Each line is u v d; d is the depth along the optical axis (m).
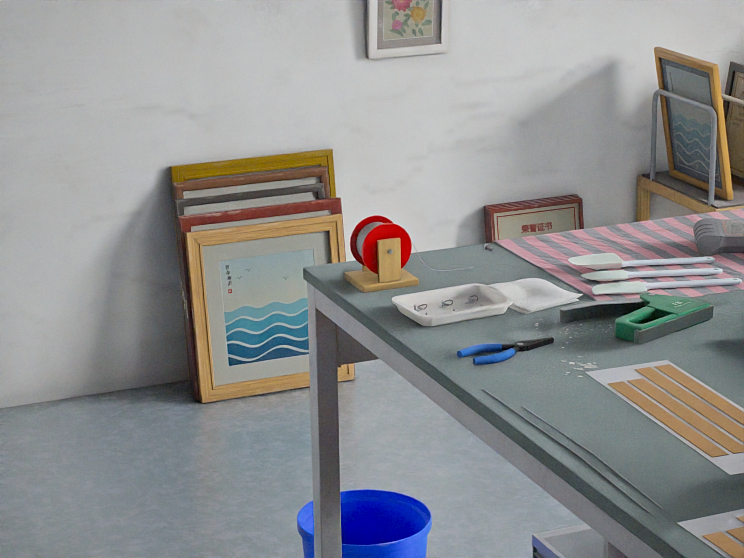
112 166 4.969
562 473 2.414
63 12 4.809
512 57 5.337
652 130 5.495
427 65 5.242
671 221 3.500
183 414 4.966
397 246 3.121
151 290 5.105
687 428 2.518
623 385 2.678
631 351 2.820
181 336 5.176
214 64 5.002
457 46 5.262
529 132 5.423
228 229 5.007
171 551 4.168
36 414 4.981
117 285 5.064
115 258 5.041
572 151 5.495
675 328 2.888
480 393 2.660
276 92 5.091
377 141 5.246
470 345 2.857
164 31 4.925
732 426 2.523
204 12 4.953
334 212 5.141
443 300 3.052
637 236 3.412
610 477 2.368
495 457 4.654
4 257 4.923
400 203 5.325
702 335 2.885
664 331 2.870
